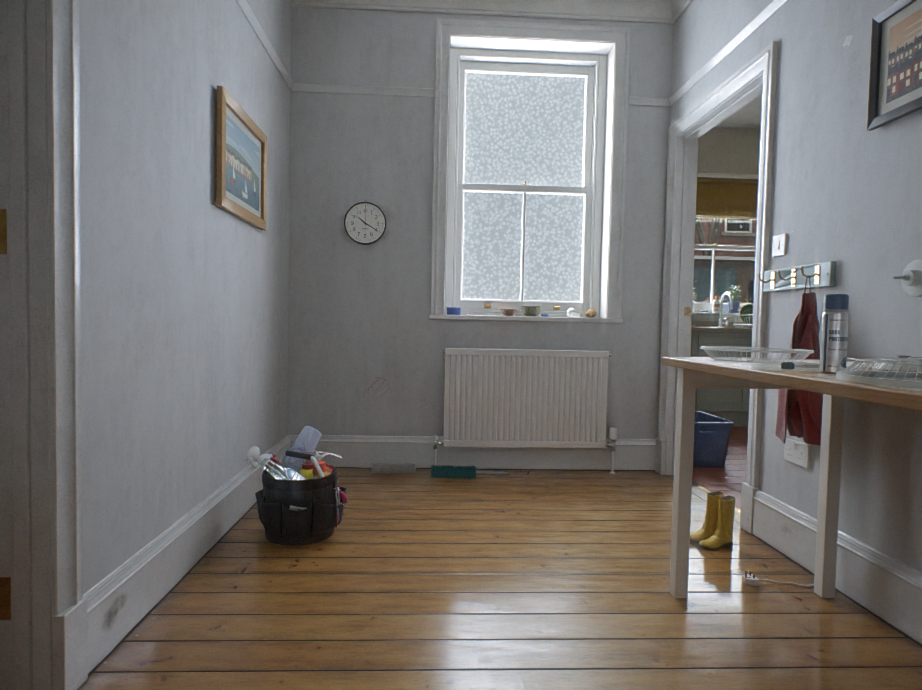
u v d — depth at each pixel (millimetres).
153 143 1778
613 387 3626
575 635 1688
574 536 2481
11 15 1259
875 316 1895
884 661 1589
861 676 1517
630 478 3451
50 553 1328
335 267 3516
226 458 2476
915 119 1752
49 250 1301
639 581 2056
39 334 1302
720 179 5897
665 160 3580
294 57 3452
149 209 1761
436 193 3504
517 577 2067
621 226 3565
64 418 1347
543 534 2497
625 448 3624
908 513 1750
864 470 1929
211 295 2272
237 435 2614
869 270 1924
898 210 1809
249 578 2014
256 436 2903
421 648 1604
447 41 3477
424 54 3486
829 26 2143
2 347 1300
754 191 5960
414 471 3470
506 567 2150
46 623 1331
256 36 2779
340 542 2358
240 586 1953
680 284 3484
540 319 3567
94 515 1501
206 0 2167
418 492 3076
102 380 1525
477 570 2119
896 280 1812
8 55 1262
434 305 3532
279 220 3261
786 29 2405
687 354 3516
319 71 3462
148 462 1785
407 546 2332
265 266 3003
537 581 2039
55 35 1292
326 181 3492
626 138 3542
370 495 3005
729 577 2105
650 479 3438
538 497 3032
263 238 2958
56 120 1301
